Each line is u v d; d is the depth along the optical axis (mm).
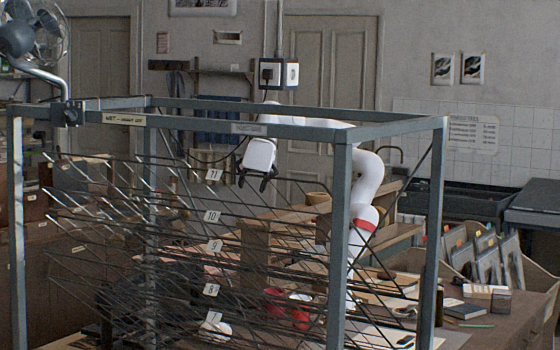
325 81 7091
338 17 6960
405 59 6708
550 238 6288
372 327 2957
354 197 3098
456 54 6492
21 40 1815
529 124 6259
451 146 6589
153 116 1853
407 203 5994
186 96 7823
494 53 6340
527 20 6182
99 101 2342
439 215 2130
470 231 4546
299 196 7351
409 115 2131
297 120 2889
